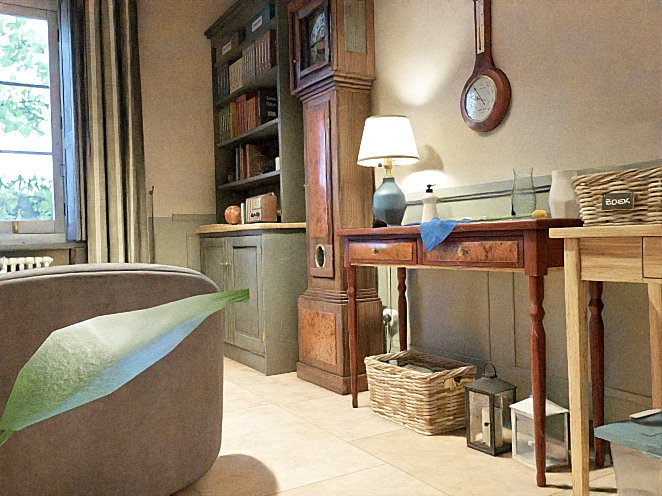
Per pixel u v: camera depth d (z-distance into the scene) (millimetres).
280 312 3366
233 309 3723
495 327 2373
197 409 1699
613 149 1914
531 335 1770
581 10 2000
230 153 4347
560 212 1919
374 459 2027
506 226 1804
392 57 2899
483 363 2426
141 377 1552
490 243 1889
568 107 2053
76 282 1487
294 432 2335
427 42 2675
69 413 1476
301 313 3213
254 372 3428
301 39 3211
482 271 2424
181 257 4238
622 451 1901
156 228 4148
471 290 2482
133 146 3809
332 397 2837
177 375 1630
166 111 4187
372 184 3077
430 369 2604
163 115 4176
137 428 1548
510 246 1819
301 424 2434
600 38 1943
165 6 4187
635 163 1836
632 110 1856
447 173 2586
